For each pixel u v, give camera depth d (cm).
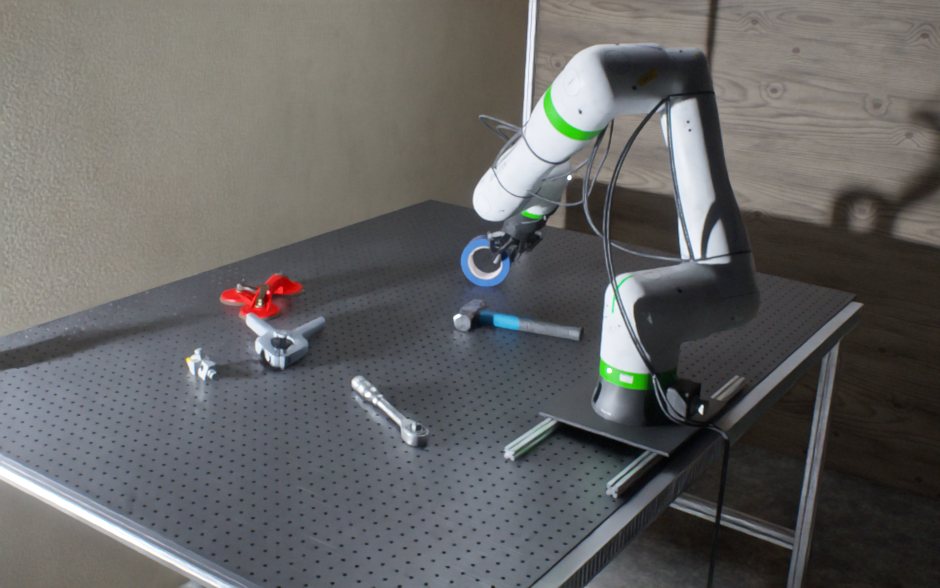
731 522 297.1
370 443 183.6
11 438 180.3
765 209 357.6
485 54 362.2
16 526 243.4
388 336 228.5
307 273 264.3
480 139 370.8
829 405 271.9
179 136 259.0
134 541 161.5
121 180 247.4
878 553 321.0
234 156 275.5
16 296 230.7
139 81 245.7
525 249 256.0
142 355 214.2
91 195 241.4
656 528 329.1
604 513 165.4
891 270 340.0
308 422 190.0
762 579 306.2
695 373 216.6
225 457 177.1
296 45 285.8
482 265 275.3
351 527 159.0
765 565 312.8
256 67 275.3
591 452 183.7
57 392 197.2
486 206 223.8
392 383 206.5
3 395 195.2
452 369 213.8
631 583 301.9
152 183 255.1
